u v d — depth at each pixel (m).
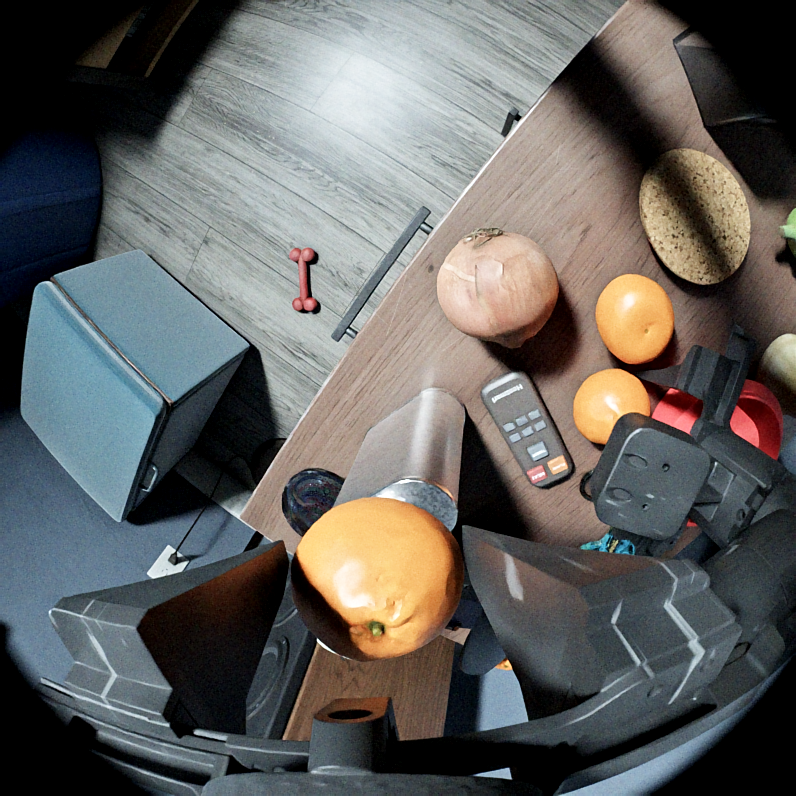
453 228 0.278
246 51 0.709
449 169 0.794
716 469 0.170
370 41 0.679
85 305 0.677
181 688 0.061
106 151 0.853
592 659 0.053
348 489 0.267
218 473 1.218
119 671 0.057
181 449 1.026
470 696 0.638
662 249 0.238
